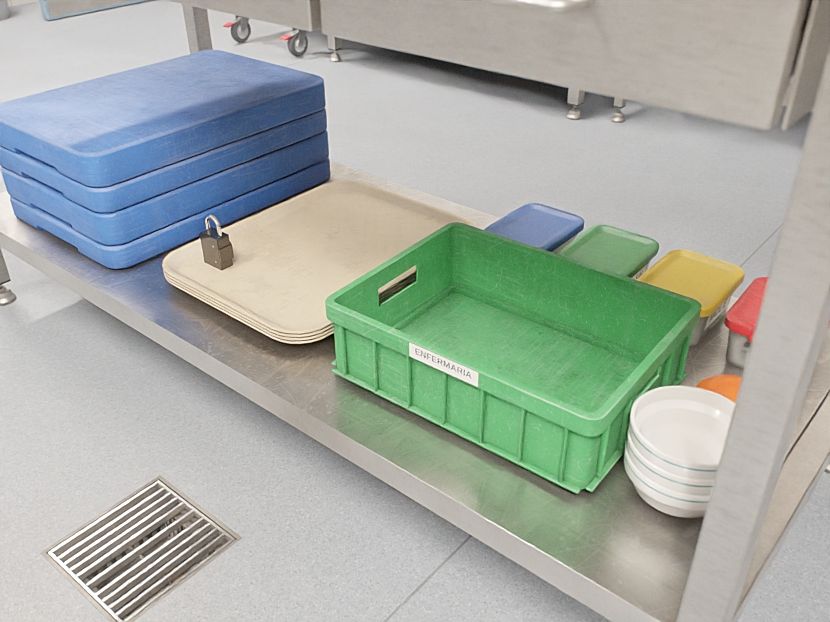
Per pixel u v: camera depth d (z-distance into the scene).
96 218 1.305
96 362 1.509
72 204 1.341
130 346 1.552
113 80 1.565
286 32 3.631
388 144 2.445
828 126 0.486
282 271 1.303
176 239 1.415
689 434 0.913
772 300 0.557
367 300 1.108
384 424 1.017
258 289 1.256
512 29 0.600
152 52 3.364
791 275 0.541
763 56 0.493
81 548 1.145
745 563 0.687
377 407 1.046
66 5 3.882
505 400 0.916
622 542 0.853
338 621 1.029
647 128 2.542
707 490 0.822
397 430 1.008
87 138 1.297
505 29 0.604
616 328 1.123
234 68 1.627
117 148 1.267
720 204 2.066
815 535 1.141
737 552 0.673
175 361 1.509
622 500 0.904
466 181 2.204
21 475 1.258
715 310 1.121
